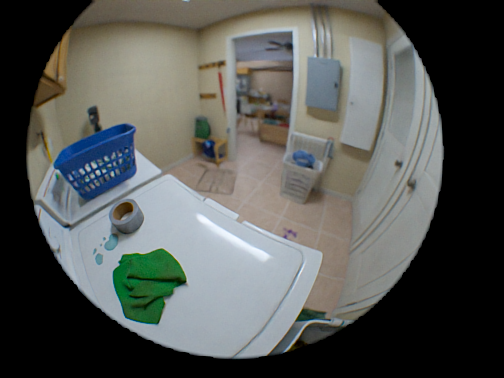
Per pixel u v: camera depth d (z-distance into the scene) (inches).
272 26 47.45
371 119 37.35
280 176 81.91
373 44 23.31
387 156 30.04
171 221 14.03
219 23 60.41
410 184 13.06
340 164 55.47
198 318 4.87
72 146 15.58
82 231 8.78
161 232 12.46
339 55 37.66
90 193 14.58
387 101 30.50
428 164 8.22
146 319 3.38
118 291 4.64
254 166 92.70
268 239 12.36
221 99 83.16
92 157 14.03
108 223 11.62
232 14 51.75
